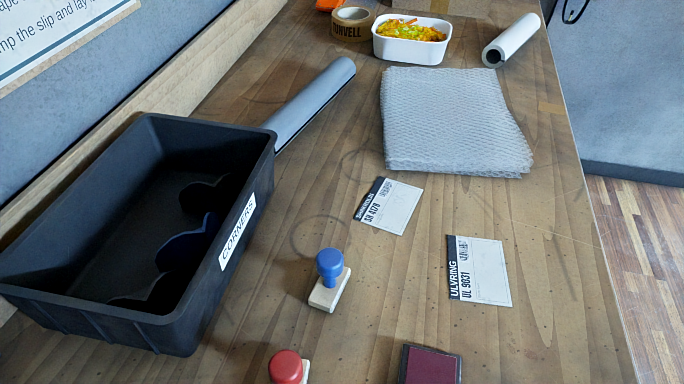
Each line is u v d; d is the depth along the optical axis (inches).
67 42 20.93
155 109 27.53
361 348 19.02
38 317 18.32
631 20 63.07
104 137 23.53
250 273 21.78
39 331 19.41
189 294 16.34
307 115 29.66
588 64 68.52
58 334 19.32
